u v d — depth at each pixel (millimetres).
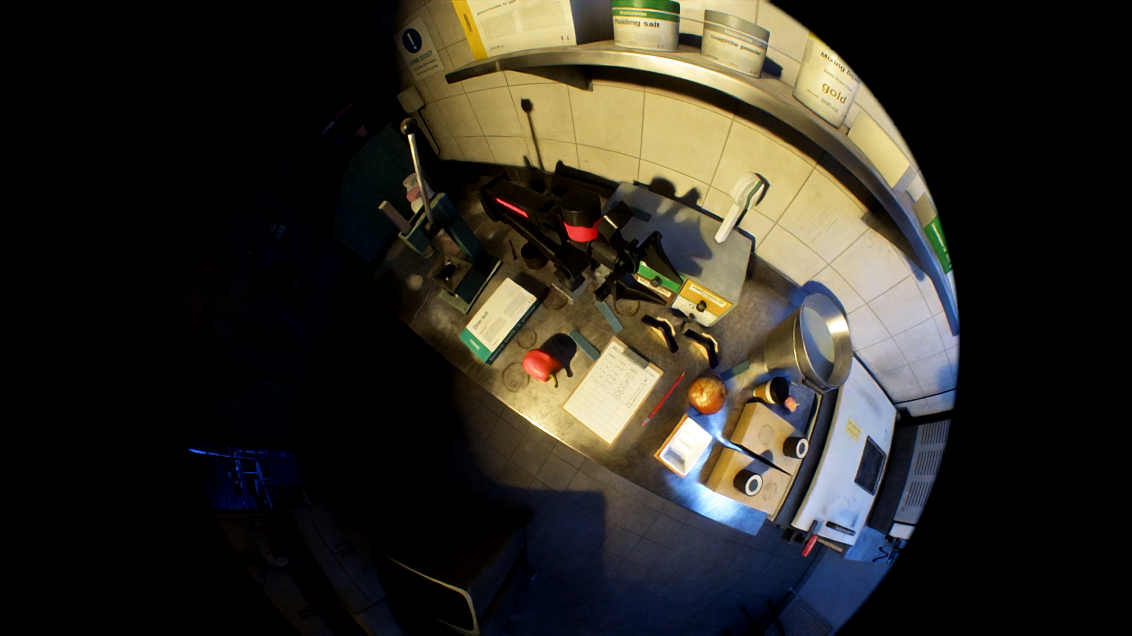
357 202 626
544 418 590
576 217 328
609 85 335
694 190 501
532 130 564
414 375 1659
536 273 702
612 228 294
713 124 305
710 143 353
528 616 1038
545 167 710
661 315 616
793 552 834
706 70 100
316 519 825
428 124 652
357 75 311
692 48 144
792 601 558
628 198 525
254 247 706
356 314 1972
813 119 70
